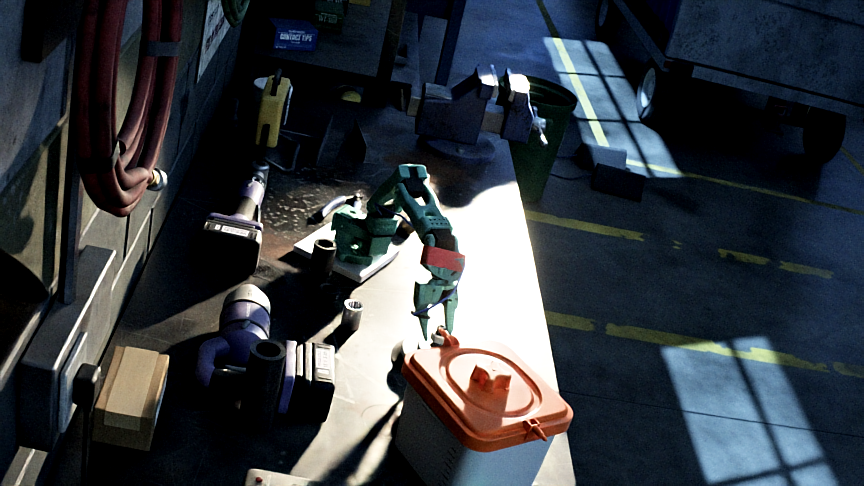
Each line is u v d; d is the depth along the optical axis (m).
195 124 2.133
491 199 2.262
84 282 1.191
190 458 1.358
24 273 0.605
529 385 1.369
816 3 4.941
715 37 5.086
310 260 1.811
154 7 1.070
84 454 1.155
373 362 1.634
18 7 0.826
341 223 1.890
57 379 1.058
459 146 2.426
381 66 2.661
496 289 1.908
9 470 1.072
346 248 1.888
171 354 1.562
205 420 1.436
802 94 5.144
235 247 1.785
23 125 0.913
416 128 2.442
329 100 2.633
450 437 1.312
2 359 0.592
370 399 1.545
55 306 1.136
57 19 0.882
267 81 2.227
